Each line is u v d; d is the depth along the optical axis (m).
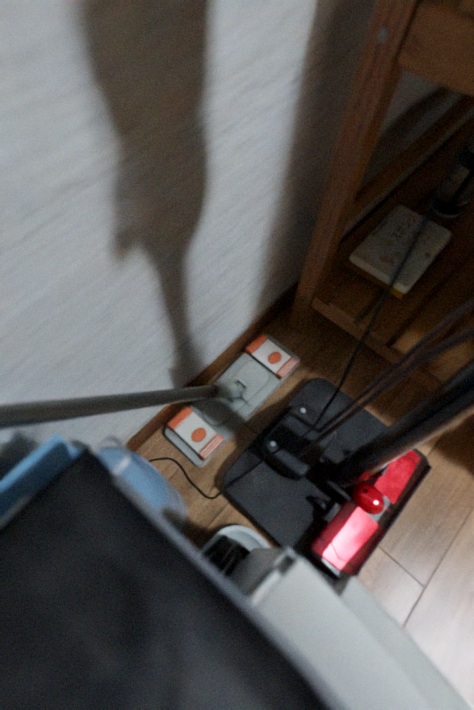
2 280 0.281
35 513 0.202
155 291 0.437
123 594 0.182
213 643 0.176
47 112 0.233
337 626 0.225
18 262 0.282
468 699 0.570
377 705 0.213
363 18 0.418
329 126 0.497
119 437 0.627
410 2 0.339
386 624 0.266
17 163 0.238
